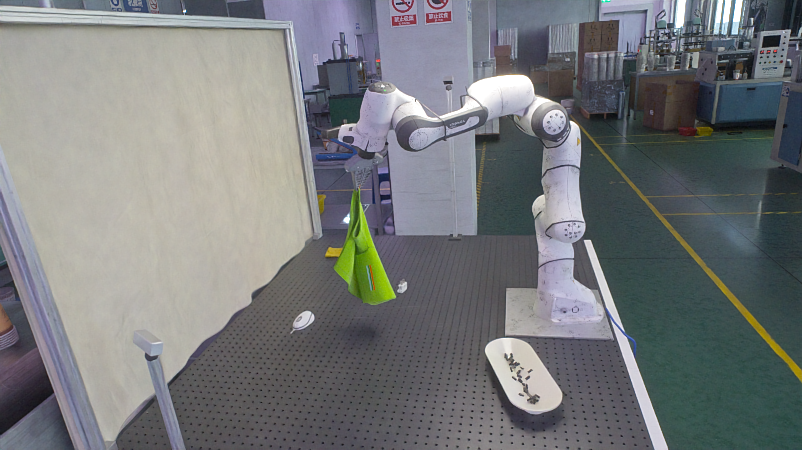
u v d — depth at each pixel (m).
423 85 3.833
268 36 2.165
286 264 2.479
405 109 1.358
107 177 1.299
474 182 4.400
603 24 14.021
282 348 1.657
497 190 6.032
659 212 4.927
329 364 1.554
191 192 1.629
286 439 1.267
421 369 1.496
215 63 1.783
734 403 2.420
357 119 9.805
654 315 3.200
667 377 2.633
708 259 3.886
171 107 1.535
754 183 5.554
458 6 3.603
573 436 1.205
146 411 1.409
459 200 4.104
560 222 1.504
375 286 1.618
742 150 6.955
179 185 1.584
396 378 1.464
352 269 1.600
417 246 2.395
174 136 1.551
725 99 7.980
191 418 1.367
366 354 1.589
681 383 2.581
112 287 1.331
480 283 1.992
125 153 1.361
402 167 4.085
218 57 1.793
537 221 1.653
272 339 1.714
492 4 18.718
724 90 7.938
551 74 14.005
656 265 3.856
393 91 1.333
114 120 1.323
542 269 1.659
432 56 3.750
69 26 1.187
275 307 1.927
